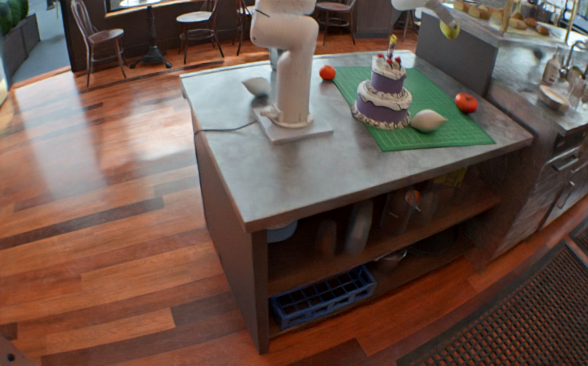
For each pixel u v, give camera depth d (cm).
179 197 196.4
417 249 153.2
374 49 402.4
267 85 116.3
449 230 164.6
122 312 138.9
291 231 121.5
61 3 283.5
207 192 142.6
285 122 101.8
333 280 145.8
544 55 164.2
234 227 101.9
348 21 423.4
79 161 217.7
